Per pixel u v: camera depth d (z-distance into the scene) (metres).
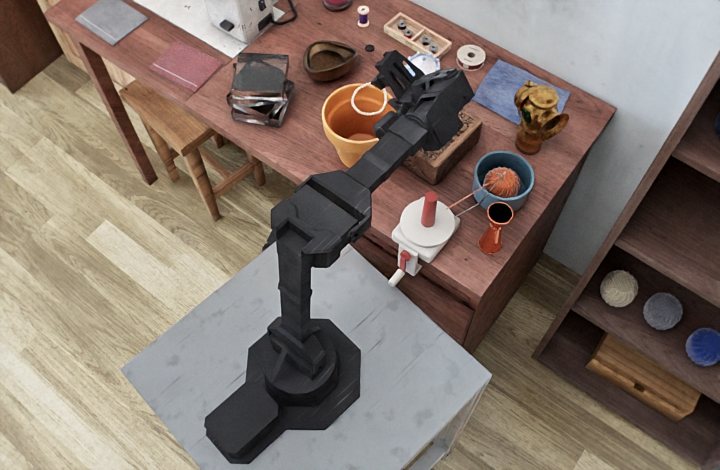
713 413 1.756
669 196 1.308
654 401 1.728
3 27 2.222
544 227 1.603
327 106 1.251
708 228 1.273
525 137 1.299
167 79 1.446
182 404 1.161
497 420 1.832
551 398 1.861
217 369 1.193
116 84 2.257
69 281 2.039
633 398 1.780
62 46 2.331
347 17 1.535
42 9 2.182
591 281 1.572
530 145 1.315
